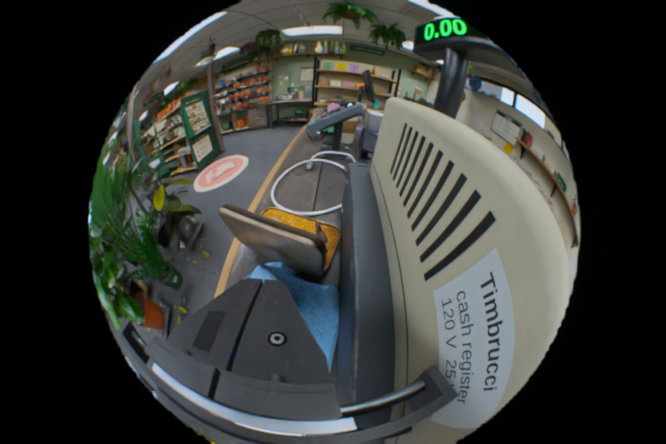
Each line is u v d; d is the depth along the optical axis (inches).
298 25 30.28
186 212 39.17
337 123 14.65
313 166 16.34
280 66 89.38
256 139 114.14
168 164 23.93
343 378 3.71
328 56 83.73
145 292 23.02
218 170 79.23
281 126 140.49
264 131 129.83
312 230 10.11
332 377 5.27
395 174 4.69
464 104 59.19
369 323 3.69
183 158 71.36
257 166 82.27
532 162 19.44
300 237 5.41
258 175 76.06
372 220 6.05
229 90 98.85
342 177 15.35
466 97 53.23
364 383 2.55
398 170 4.49
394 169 4.82
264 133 125.06
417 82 95.20
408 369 2.25
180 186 69.90
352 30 40.41
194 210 41.89
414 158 3.39
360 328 3.60
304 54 77.46
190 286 35.66
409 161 3.72
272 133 123.89
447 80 2.15
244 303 2.56
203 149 75.49
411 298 3.14
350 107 12.93
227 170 78.87
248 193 66.34
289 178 14.62
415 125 3.14
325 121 14.30
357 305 4.02
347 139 21.03
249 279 3.48
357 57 83.25
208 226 52.36
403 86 103.98
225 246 47.92
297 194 13.16
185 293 33.46
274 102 108.85
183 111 39.71
